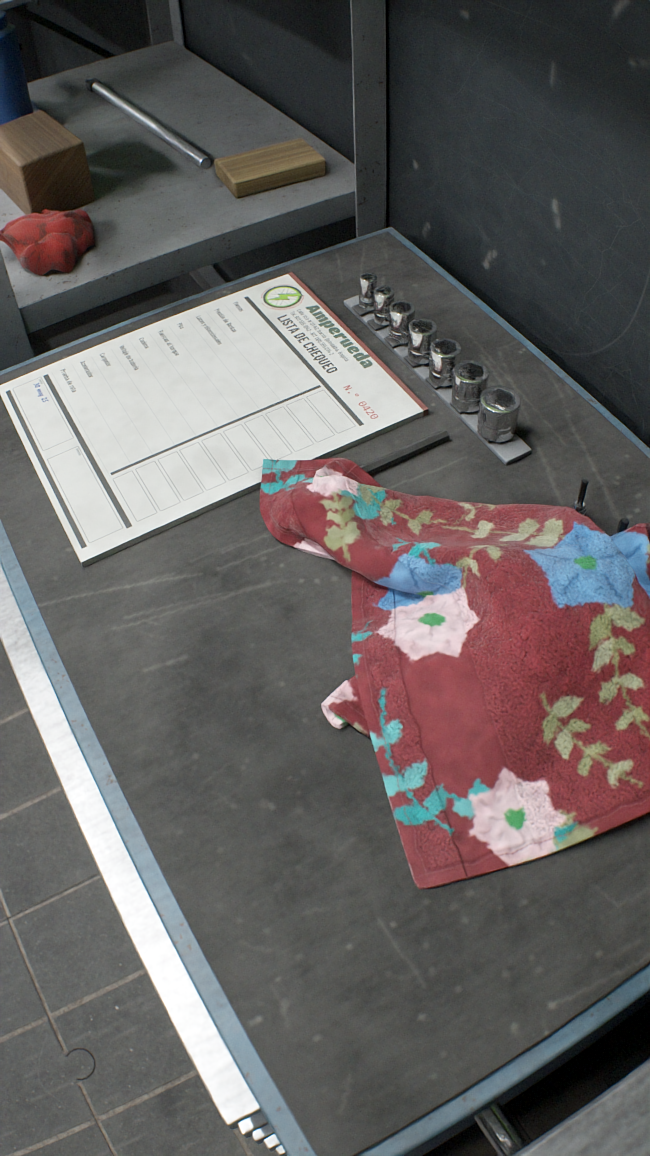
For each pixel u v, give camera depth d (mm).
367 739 522
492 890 462
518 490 636
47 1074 1139
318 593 588
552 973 432
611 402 723
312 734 525
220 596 589
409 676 517
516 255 751
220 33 1062
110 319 1382
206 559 609
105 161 941
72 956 1250
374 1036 418
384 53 768
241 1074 414
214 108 1014
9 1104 1109
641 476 641
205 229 834
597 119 588
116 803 506
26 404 709
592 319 699
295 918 458
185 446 669
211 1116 1104
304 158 877
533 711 491
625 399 705
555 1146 364
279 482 638
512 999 425
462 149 747
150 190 890
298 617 577
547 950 440
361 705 524
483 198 754
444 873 466
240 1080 443
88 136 988
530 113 648
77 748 572
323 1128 390
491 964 437
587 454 656
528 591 512
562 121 621
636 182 585
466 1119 441
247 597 588
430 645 526
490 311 773
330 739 523
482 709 495
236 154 890
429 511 611
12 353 795
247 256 1325
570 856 471
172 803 501
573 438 667
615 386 709
